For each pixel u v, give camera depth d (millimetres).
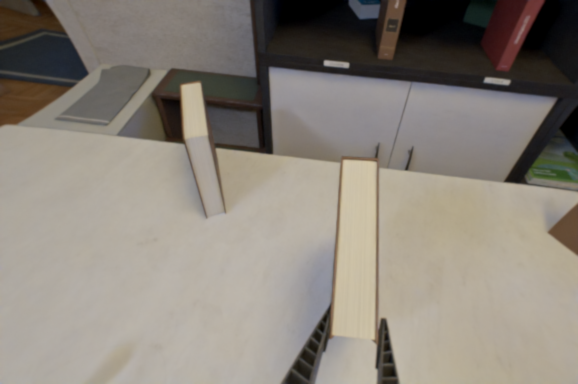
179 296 516
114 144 749
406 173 741
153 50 1294
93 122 1062
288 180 703
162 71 1319
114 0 1174
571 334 525
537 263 598
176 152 743
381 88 847
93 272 537
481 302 539
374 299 259
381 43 782
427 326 507
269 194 673
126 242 576
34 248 568
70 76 2327
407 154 989
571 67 789
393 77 806
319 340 243
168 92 1186
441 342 492
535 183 1035
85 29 1262
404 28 950
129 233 589
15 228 594
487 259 597
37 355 473
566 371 493
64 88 2231
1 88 2121
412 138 947
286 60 804
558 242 634
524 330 516
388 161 1017
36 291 523
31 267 547
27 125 1046
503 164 979
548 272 588
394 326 504
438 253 600
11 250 568
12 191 648
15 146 730
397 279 560
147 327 483
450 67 799
